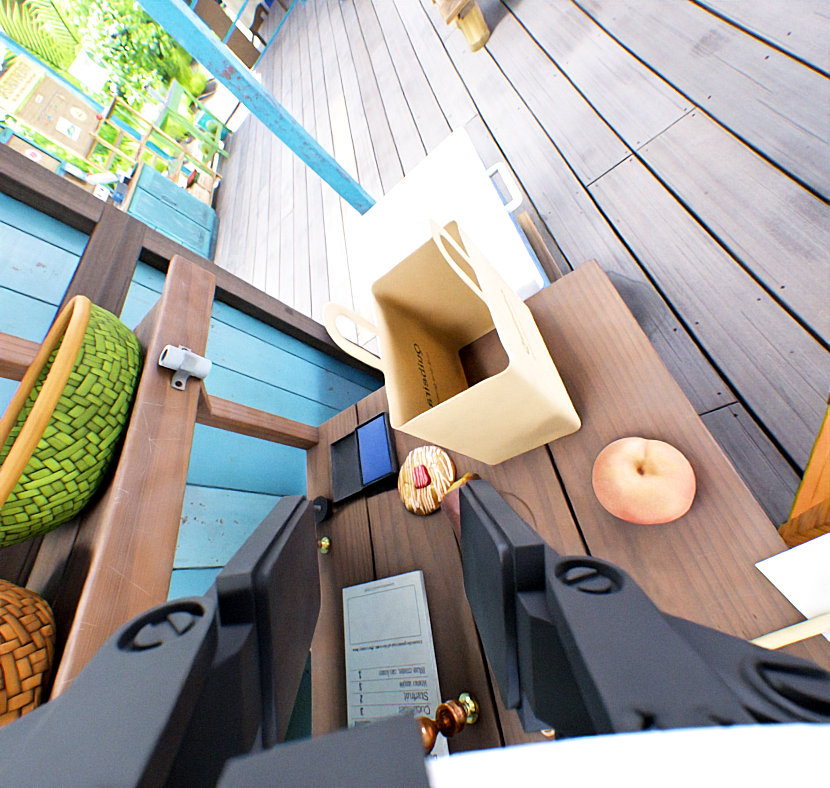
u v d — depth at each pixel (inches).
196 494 26.36
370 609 20.24
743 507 12.71
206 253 167.01
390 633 19.03
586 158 59.73
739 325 40.20
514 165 69.41
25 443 9.90
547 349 19.04
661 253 47.65
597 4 69.30
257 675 2.28
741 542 12.48
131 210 146.49
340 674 20.50
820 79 43.62
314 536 3.72
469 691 16.16
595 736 2.01
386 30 129.23
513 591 2.46
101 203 29.00
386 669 18.54
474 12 83.77
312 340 43.03
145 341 15.19
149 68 467.66
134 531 9.67
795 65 45.66
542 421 15.22
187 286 14.43
